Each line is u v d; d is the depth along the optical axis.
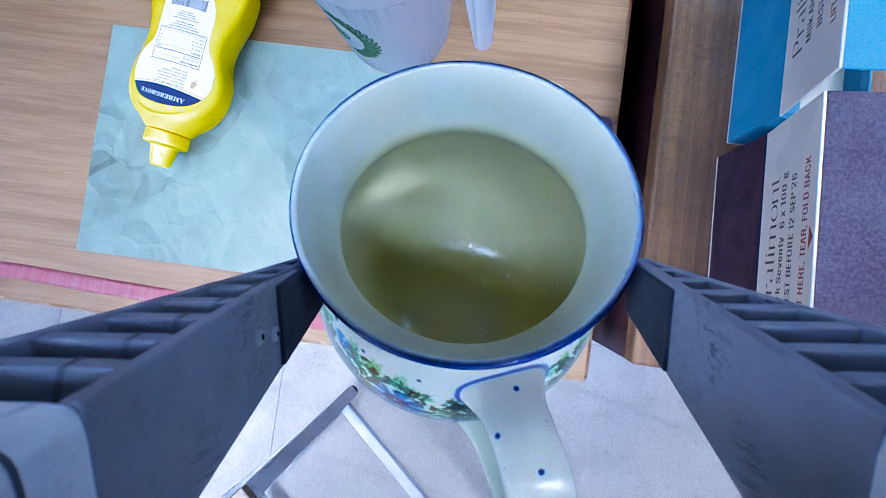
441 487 1.376
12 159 0.581
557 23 0.562
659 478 1.353
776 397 0.077
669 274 0.133
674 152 0.500
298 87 0.570
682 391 0.112
